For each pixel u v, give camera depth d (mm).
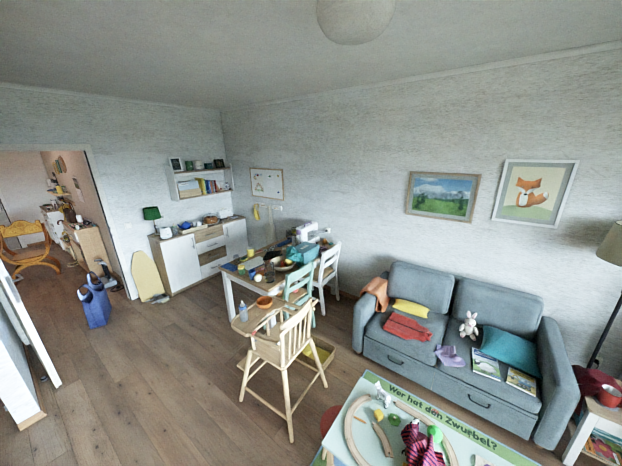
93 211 3735
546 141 1789
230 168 3968
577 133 1688
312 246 2785
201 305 3208
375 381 2129
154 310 3122
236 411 1910
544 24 1260
